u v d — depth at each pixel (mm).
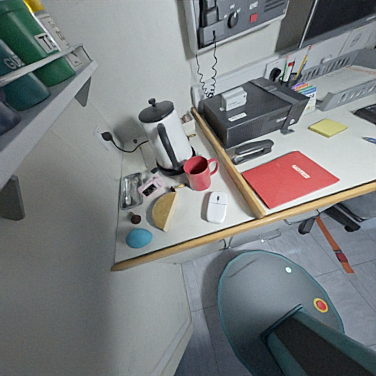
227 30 430
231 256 945
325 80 575
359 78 527
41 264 228
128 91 573
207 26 382
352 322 661
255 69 585
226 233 335
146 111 374
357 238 830
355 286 723
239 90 475
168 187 488
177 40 487
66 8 382
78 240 306
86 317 267
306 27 425
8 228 205
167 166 485
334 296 722
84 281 287
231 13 398
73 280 267
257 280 655
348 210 568
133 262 353
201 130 635
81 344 244
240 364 675
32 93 227
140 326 399
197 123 677
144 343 391
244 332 571
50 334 210
